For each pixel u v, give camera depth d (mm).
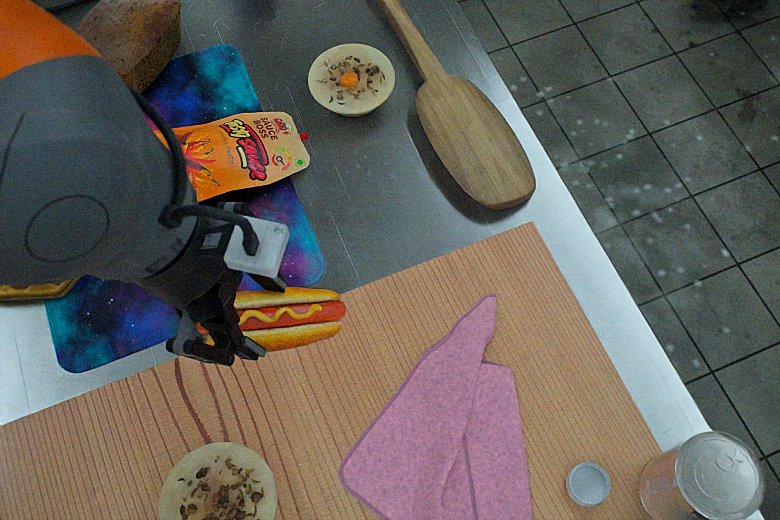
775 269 1722
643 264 1732
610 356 792
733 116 1905
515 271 832
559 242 850
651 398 772
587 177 1834
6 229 359
